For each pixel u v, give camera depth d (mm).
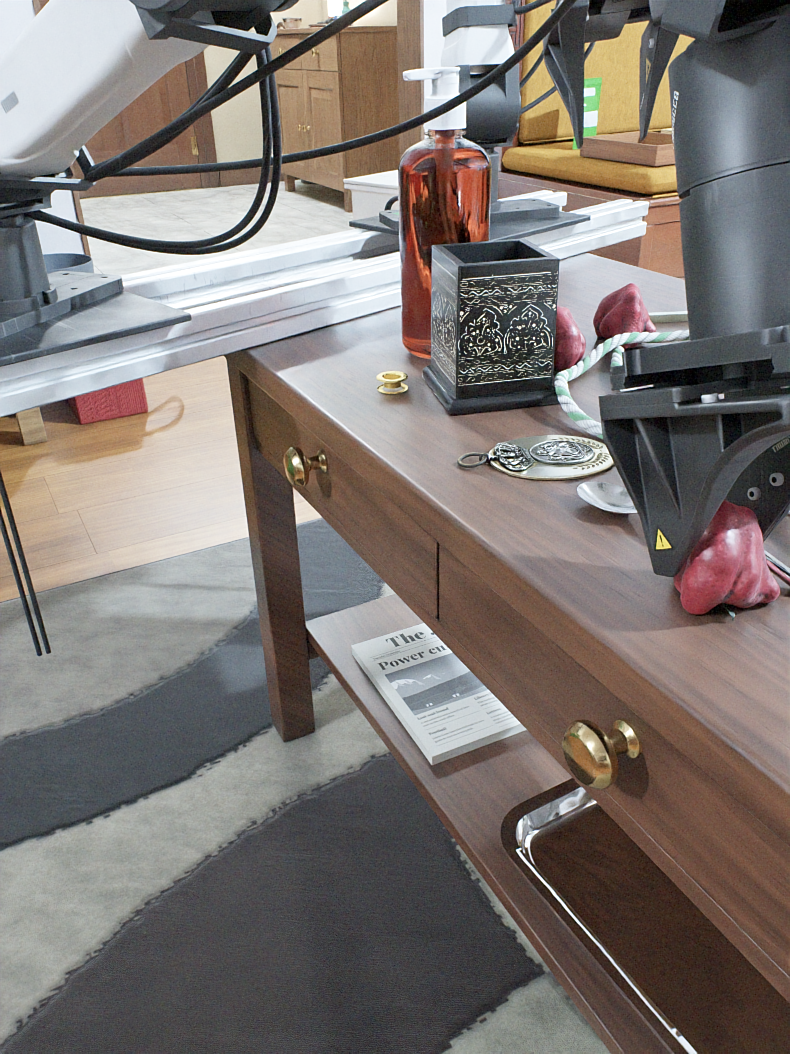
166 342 695
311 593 1406
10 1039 792
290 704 1082
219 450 1929
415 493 510
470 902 900
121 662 1262
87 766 1082
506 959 844
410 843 966
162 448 1945
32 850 973
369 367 696
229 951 859
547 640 478
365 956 850
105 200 5014
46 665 1260
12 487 1790
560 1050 770
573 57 656
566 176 2716
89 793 1043
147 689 1207
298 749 1098
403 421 597
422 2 2708
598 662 385
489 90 892
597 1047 771
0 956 863
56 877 941
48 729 1143
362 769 1065
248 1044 780
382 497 634
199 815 1009
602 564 430
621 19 671
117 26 457
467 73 878
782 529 456
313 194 5067
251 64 5186
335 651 1010
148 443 1972
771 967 385
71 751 1106
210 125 5208
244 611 1367
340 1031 788
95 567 1508
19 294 647
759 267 316
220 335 725
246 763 1079
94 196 5084
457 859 946
